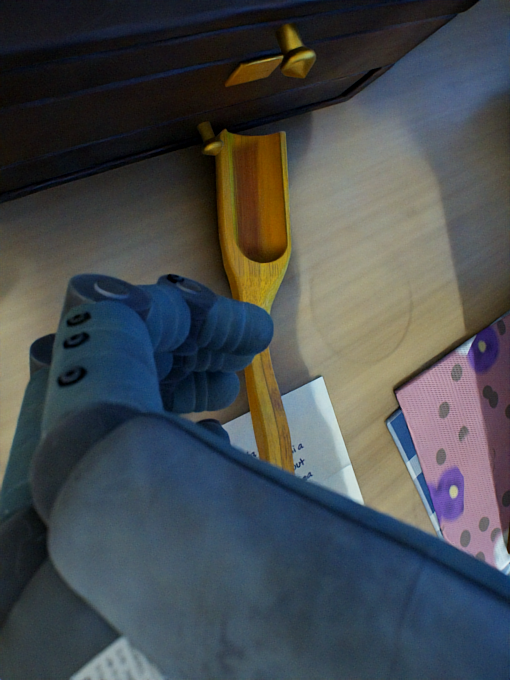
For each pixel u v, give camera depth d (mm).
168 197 194
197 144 200
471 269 273
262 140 204
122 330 70
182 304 93
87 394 55
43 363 91
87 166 170
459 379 264
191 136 188
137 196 188
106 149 162
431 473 253
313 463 221
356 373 234
